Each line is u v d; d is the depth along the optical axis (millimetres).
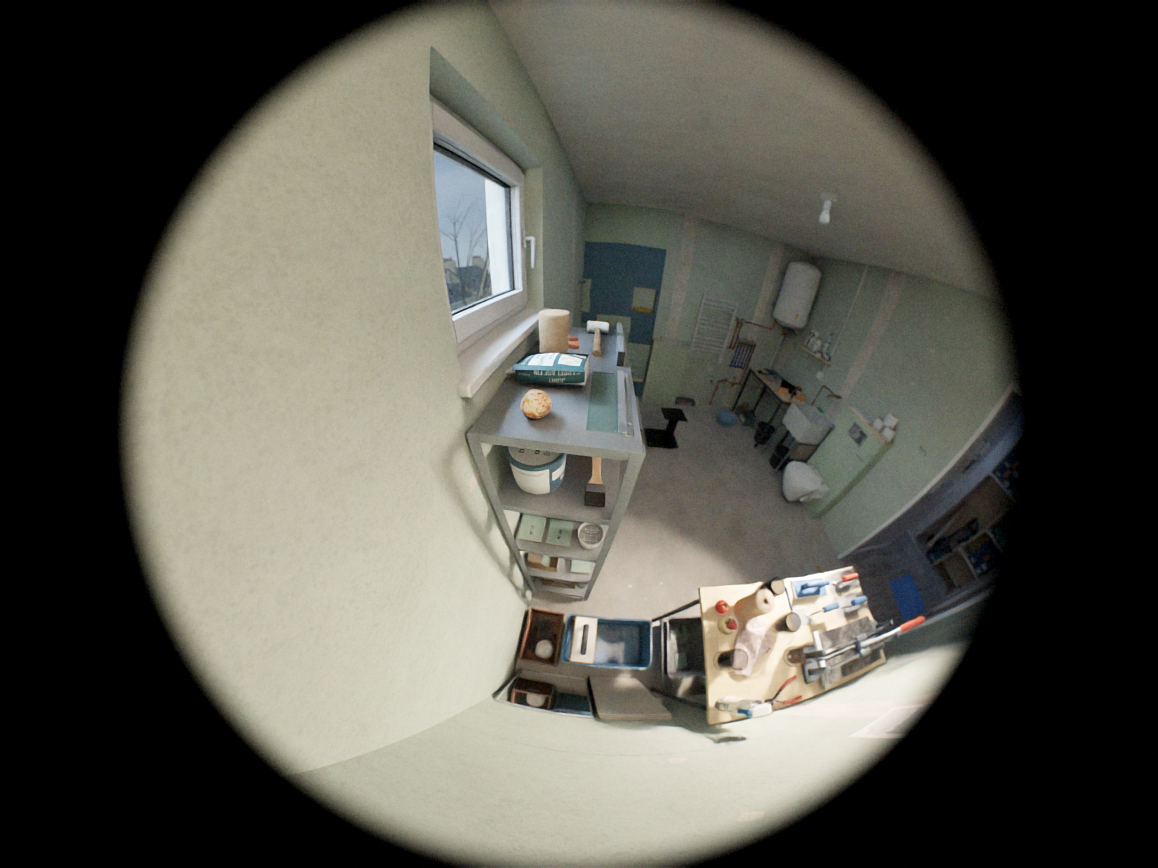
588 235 2175
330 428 186
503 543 806
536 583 1386
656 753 275
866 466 1205
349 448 213
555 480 673
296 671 88
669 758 244
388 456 280
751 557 1552
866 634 383
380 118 102
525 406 487
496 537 731
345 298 175
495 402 571
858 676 322
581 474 757
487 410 544
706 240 2040
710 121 416
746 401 3252
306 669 100
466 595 515
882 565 1138
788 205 869
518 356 784
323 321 157
